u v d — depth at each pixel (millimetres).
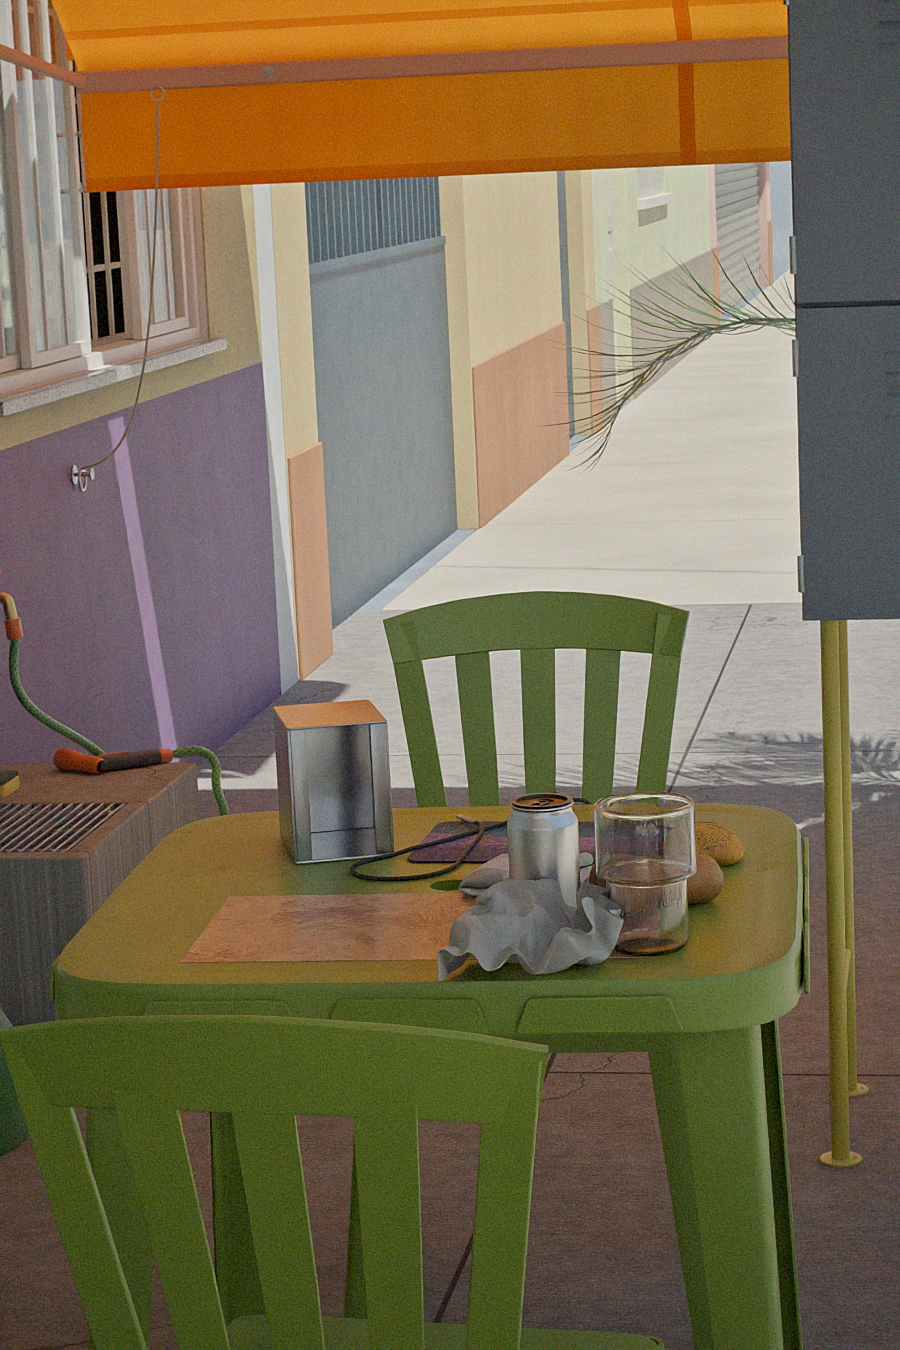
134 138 5926
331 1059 1958
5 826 5030
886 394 3851
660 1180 4062
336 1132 4323
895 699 7410
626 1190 4029
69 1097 2037
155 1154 2028
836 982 4049
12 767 5488
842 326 3844
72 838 4901
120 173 5945
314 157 5871
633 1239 3848
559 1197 4014
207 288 7146
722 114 5720
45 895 4774
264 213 7741
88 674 6137
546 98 5772
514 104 5784
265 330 7735
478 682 3772
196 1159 4233
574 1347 2429
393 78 5819
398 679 3767
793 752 6832
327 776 3122
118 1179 2667
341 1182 4112
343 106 5842
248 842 3116
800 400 3871
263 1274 2049
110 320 6907
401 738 7204
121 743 6369
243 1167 2013
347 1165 4180
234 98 5878
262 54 5841
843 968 4049
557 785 6596
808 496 3893
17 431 5698
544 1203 3994
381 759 3003
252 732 7364
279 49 5827
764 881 2859
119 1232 2674
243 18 5751
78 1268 2093
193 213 7116
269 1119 1990
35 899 4778
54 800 5186
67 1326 3643
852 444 3870
